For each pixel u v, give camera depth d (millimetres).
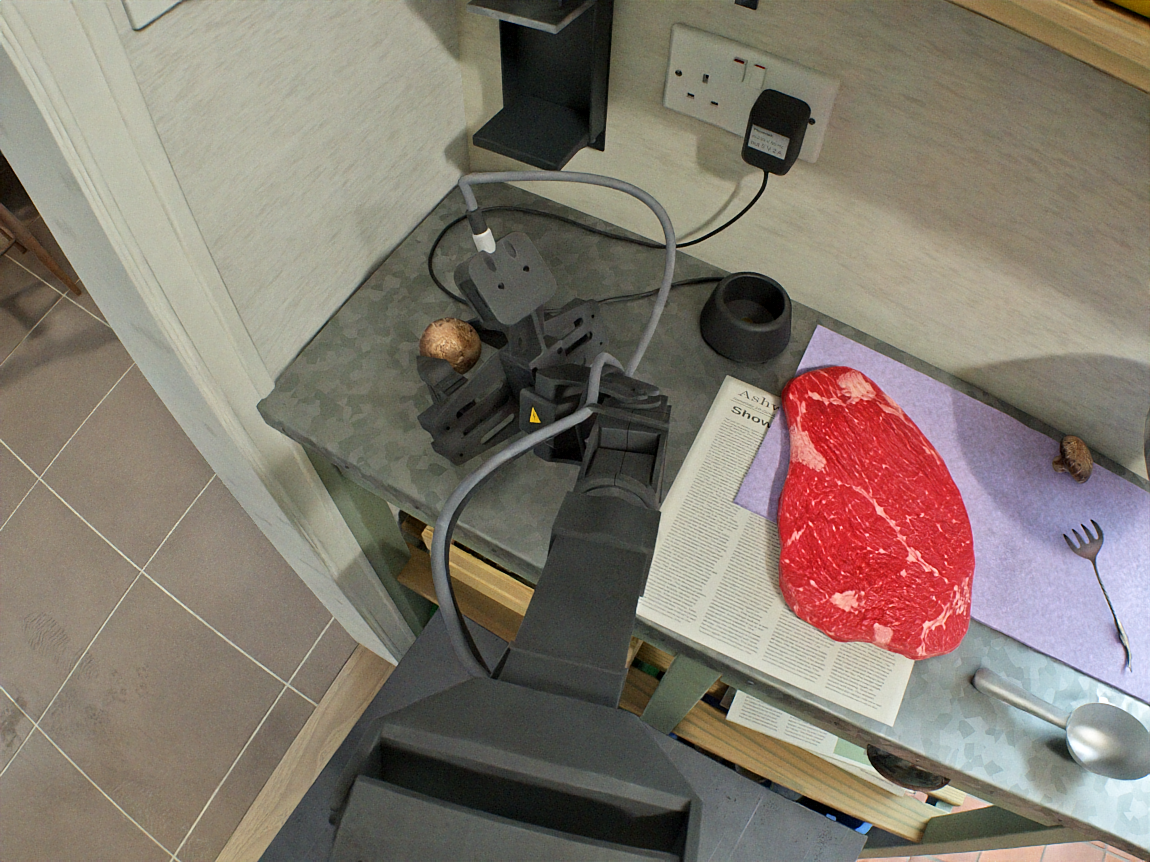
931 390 681
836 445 624
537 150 660
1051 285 571
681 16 564
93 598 1445
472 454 511
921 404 672
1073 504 620
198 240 498
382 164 690
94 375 1750
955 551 578
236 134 503
